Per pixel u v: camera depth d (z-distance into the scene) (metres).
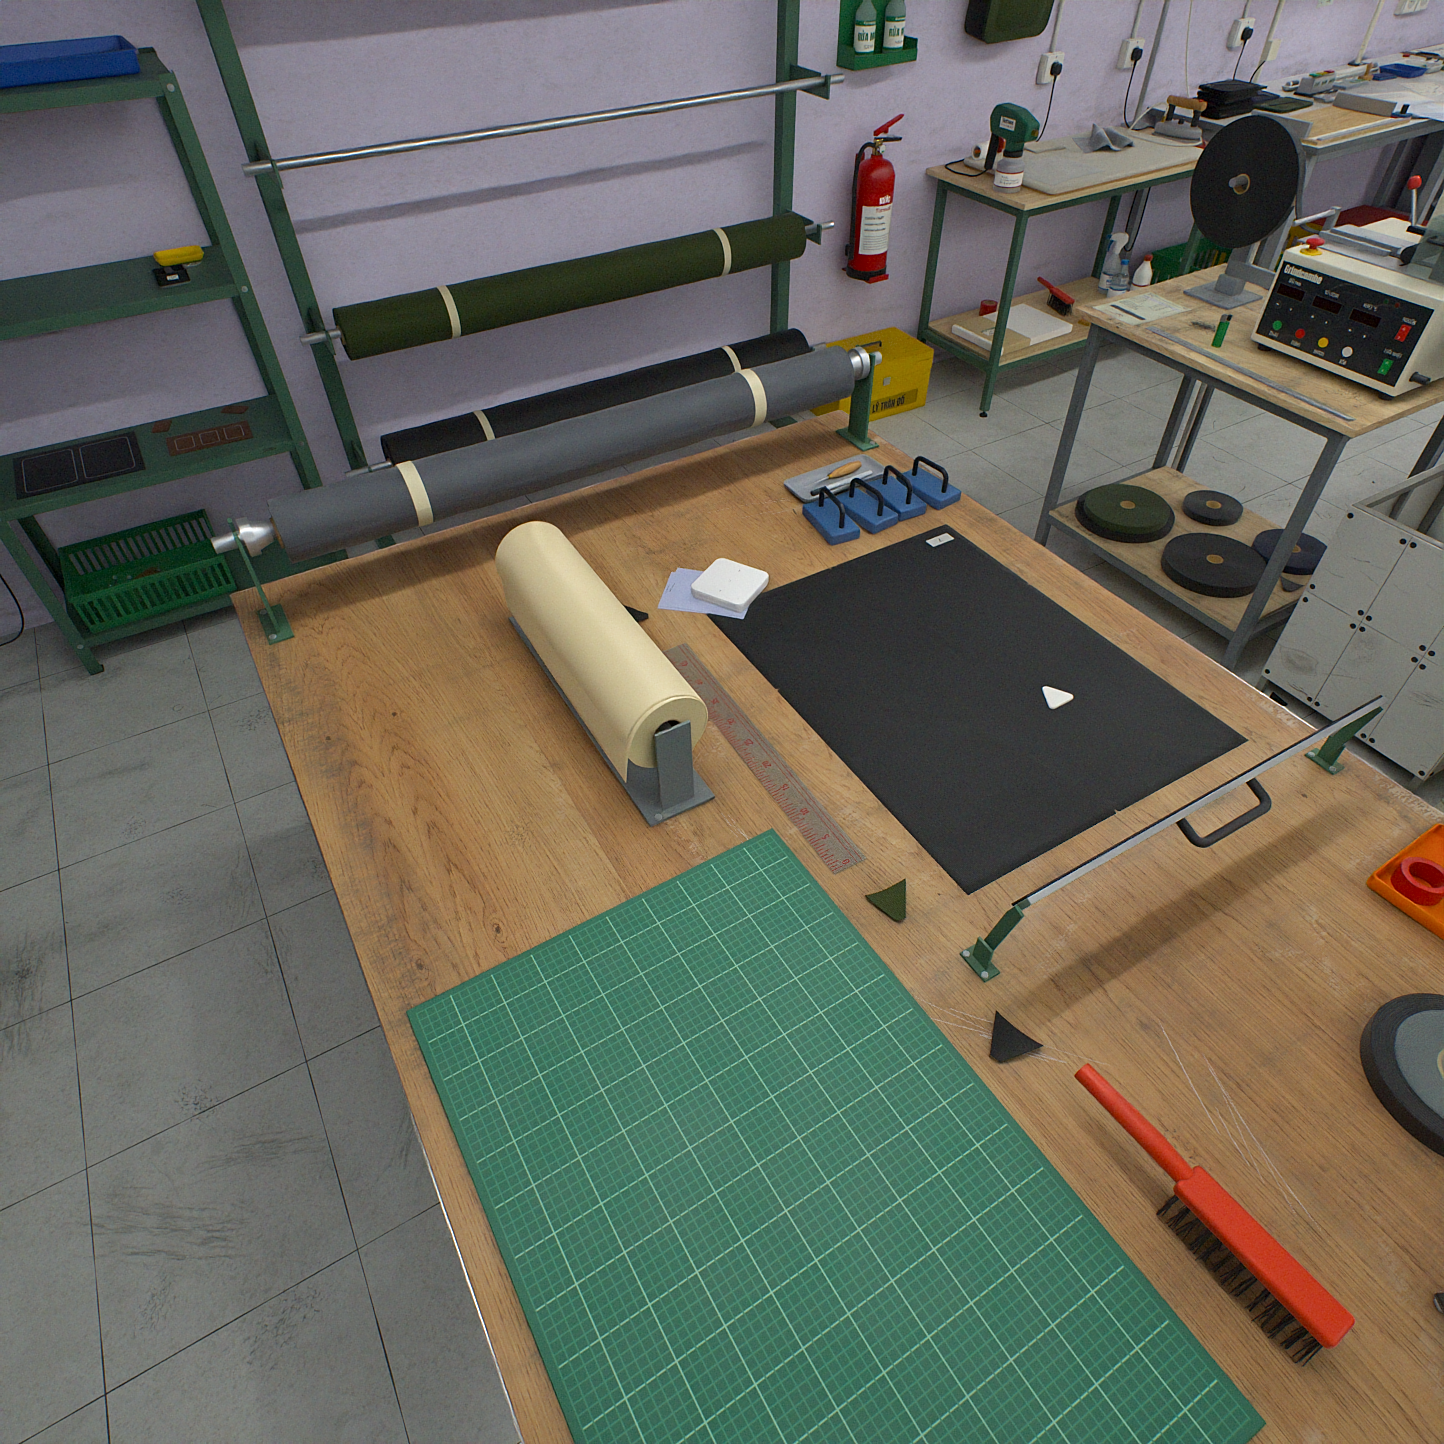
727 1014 1.061
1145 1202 0.918
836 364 1.807
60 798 2.447
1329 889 1.171
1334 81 4.080
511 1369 0.830
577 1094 0.999
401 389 3.082
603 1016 1.062
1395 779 2.416
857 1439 0.789
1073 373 4.101
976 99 3.519
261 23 2.372
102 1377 1.553
